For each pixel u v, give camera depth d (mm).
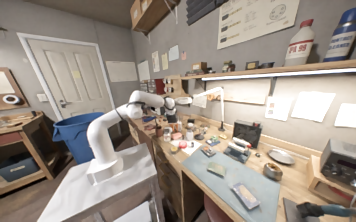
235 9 667
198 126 1007
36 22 1386
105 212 1000
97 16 1680
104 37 1879
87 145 1486
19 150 1512
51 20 1462
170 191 860
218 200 391
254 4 592
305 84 520
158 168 975
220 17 747
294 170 490
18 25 1306
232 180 459
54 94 1625
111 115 569
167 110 678
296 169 494
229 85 817
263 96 650
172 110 680
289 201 364
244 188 411
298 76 531
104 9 1534
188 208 774
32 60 1419
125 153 667
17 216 1014
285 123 614
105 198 410
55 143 1702
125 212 989
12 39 1299
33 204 1111
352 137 453
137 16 1300
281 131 637
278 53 566
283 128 626
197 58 993
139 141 1375
